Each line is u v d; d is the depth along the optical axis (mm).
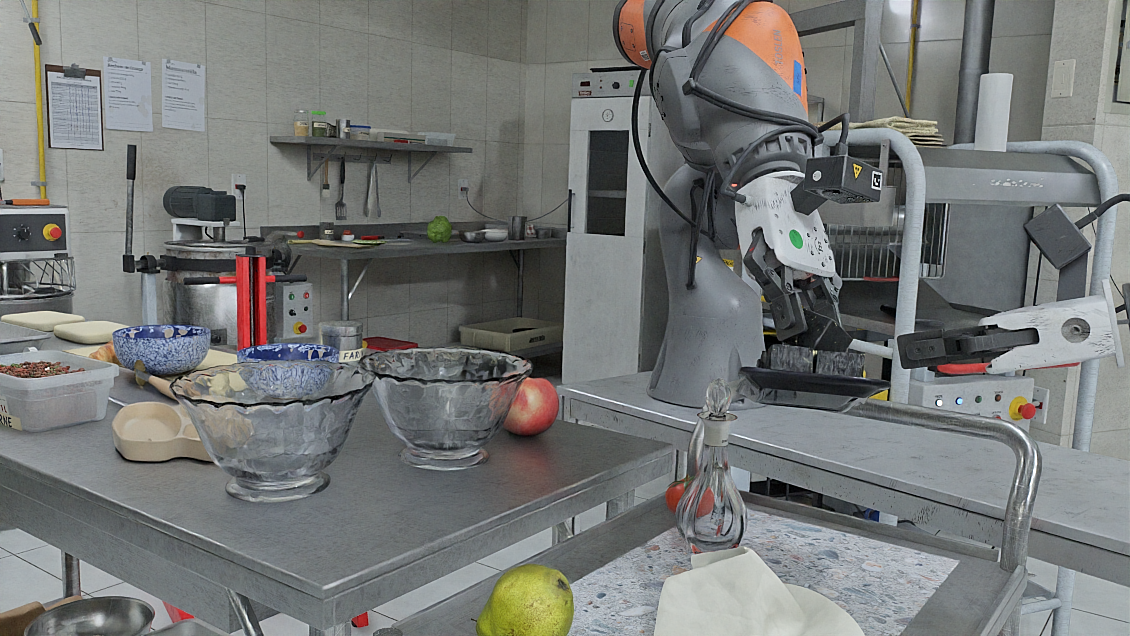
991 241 3229
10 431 1234
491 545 980
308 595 812
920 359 860
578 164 5108
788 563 980
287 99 4715
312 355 1527
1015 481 995
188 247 3751
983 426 1044
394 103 5296
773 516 1119
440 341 5818
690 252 1665
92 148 3951
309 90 4817
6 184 3699
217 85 4393
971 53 3684
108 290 4078
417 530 935
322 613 803
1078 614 2821
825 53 5032
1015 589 942
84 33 3877
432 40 5480
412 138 5163
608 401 1715
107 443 1195
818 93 5075
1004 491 1259
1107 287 778
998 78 2472
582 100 5053
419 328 5656
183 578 1098
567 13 5967
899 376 2094
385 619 2644
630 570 949
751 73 983
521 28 6114
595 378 5179
